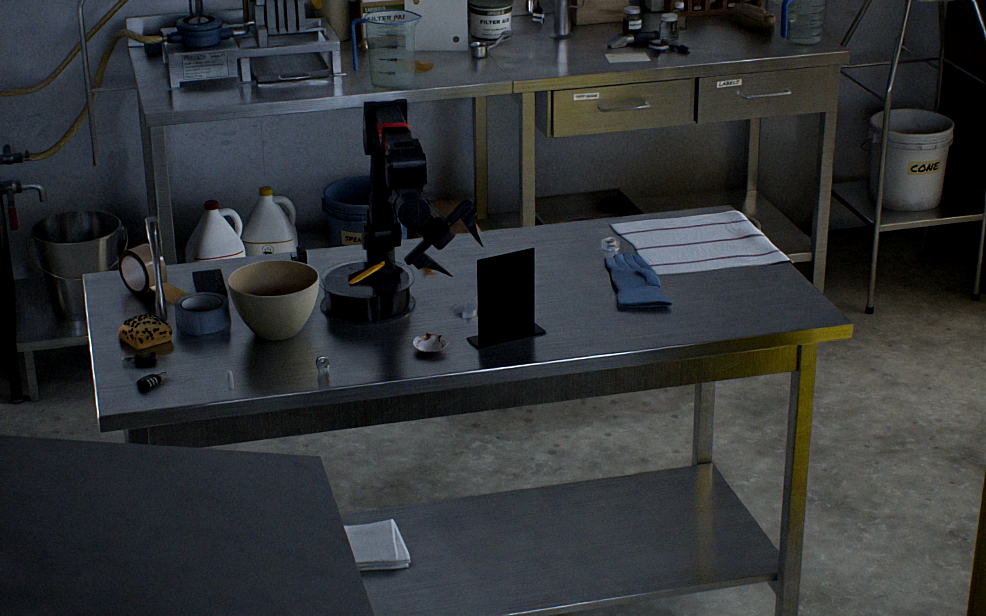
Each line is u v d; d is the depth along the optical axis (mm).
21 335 5097
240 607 1566
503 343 3500
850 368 5271
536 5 5607
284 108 4862
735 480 4687
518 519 4109
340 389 3342
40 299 5324
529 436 4921
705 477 4271
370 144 3539
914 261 5989
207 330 3554
